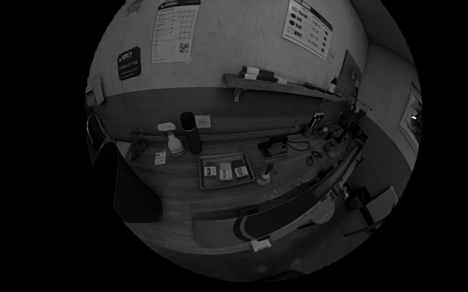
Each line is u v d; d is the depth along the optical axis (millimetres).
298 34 397
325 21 363
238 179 408
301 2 277
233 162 472
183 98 409
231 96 494
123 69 169
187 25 241
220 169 421
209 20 265
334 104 924
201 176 366
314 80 619
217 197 320
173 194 254
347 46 527
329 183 306
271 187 407
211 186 354
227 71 419
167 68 306
